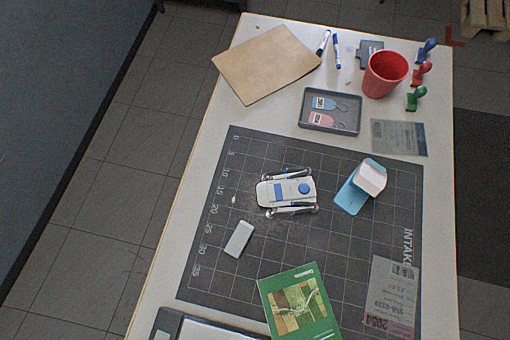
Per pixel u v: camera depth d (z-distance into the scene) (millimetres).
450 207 639
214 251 598
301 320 529
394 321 549
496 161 1673
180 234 615
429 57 800
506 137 1732
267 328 548
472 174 1642
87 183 1622
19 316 1373
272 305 526
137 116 1791
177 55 1976
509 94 1855
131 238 1507
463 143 1716
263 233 612
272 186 598
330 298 565
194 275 580
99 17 1585
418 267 587
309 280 567
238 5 2161
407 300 562
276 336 506
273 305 527
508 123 1768
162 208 1569
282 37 821
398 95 752
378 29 2070
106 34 1663
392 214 628
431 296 570
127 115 1794
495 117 1785
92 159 1679
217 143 697
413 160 682
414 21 2099
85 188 1611
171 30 2064
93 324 1358
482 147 1707
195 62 1953
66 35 1402
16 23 1171
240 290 570
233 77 767
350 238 608
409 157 684
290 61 787
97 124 1746
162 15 2119
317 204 636
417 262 591
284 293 542
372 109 735
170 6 2155
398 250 599
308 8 2149
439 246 607
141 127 1761
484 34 2047
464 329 1356
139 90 1865
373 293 567
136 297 1401
